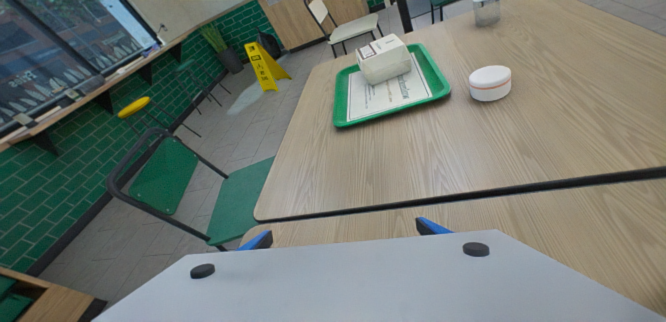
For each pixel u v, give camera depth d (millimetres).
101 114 2881
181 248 1732
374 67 689
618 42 485
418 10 3295
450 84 598
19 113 2192
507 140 423
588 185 327
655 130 344
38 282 1372
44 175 2369
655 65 417
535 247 300
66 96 2687
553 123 412
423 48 742
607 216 295
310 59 3580
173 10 4116
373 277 60
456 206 376
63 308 1436
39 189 2321
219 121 3218
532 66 531
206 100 4171
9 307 1275
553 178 349
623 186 311
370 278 59
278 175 604
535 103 457
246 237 498
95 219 2587
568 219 307
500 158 404
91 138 2748
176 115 3743
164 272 74
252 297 56
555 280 51
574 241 290
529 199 342
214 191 2087
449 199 397
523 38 616
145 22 3684
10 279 1301
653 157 321
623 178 326
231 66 4555
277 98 3005
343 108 699
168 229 1955
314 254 76
